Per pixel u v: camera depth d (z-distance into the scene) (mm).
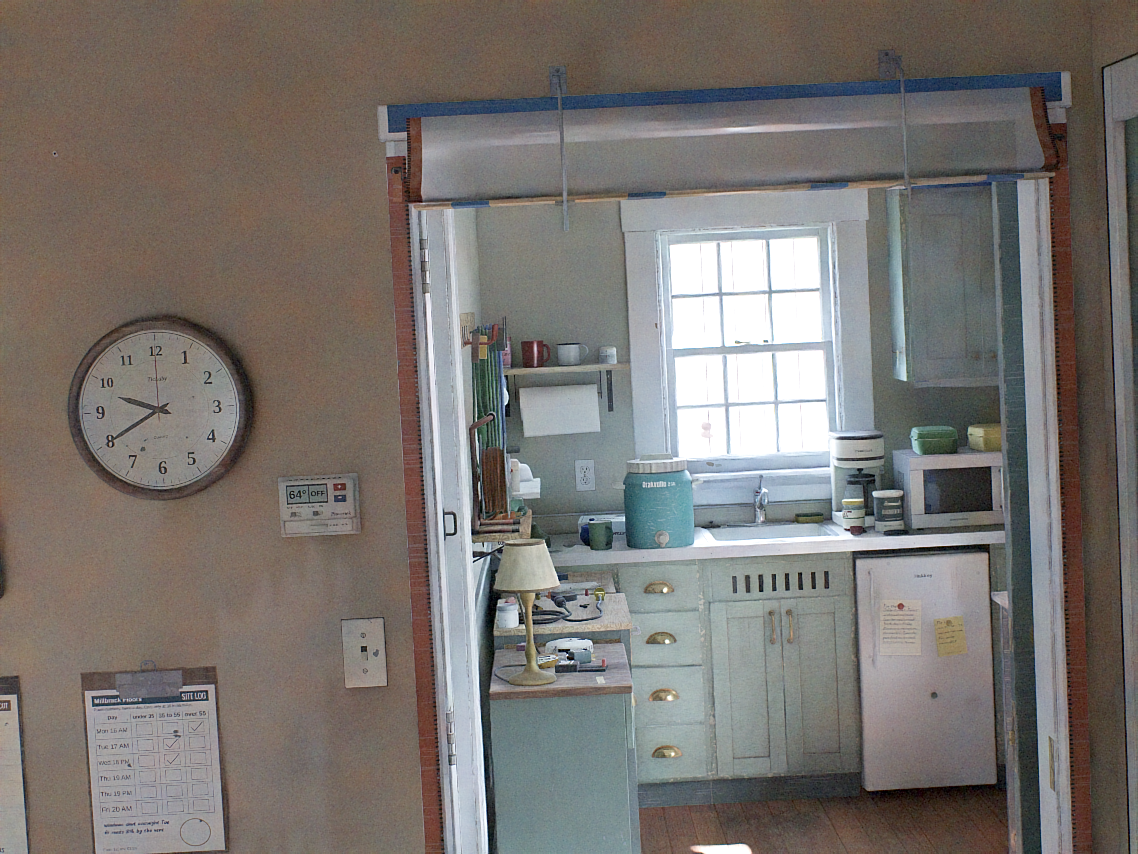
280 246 3344
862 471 7355
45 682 3384
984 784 7127
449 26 3326
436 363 4972
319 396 3360
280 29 3323
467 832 5043
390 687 3390
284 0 3320
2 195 3335
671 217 7429
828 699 6962
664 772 6963
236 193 3338
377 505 3371
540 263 7458
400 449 3366
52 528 3368
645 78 3334
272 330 3352
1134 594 3295
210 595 3378
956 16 3333
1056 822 3421
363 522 3373
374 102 3332
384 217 3343
